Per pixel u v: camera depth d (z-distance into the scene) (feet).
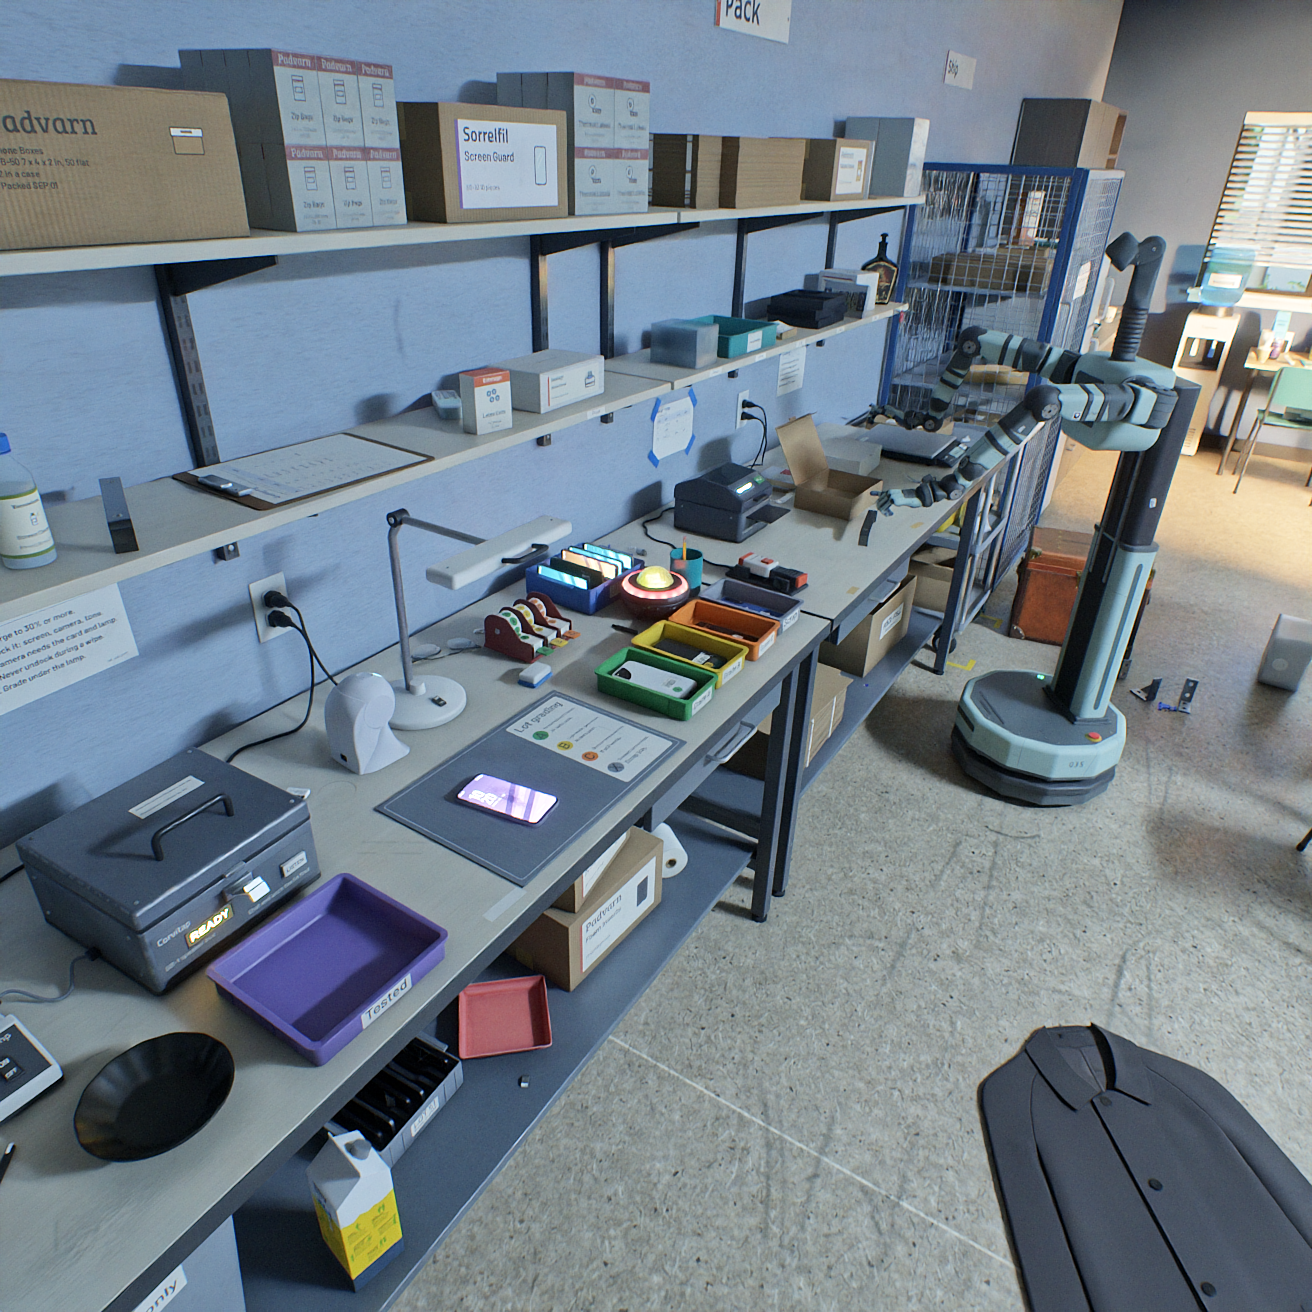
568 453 7.332
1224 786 10.072
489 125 4.588
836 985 7.478
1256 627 13.610
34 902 4.016
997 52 13.587
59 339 3.961
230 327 4.608
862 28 9.621
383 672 5.844
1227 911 8.375
